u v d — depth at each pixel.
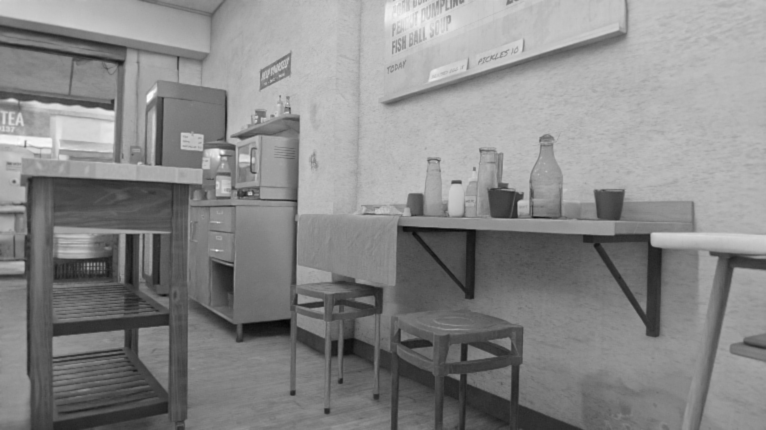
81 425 1.501
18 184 5.355
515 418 1.391
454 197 1.998
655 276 1.402
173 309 1.636
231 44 4.739
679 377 1.366
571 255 1.664
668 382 1.390
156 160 4.404
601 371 1.563
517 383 1.391
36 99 7.091
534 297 1.786
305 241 2.376
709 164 1.314
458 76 2.061
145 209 1.590
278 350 2.806
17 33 4.599
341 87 2.736
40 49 4.819
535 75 1.797
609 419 1.536
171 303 1.632
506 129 1.908
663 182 1.415
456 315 1.545
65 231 1.455
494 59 1.922
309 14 3.002
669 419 1.384
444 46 2.184
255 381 2.273
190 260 3.696
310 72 2.974
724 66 1.284
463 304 2.085
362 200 2.750
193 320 3.523
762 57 1.211
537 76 1.790
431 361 1.321
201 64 5.618
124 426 1.743
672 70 1.396
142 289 4.850
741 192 1.249
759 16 1.215
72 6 4.609
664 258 1.409
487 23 1.973
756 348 0.855
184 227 1.655
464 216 2.066
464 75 2.032
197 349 2.778
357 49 2.791
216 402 2.004
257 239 2.981
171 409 1.633
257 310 2.986
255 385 2.220
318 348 2.814
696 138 1.342
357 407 1.993
